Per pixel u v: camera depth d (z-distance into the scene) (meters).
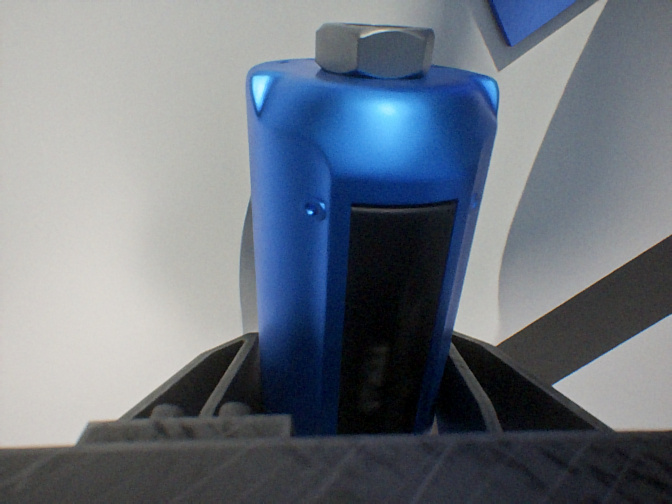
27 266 0.105
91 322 0.115
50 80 0.088
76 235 0.103
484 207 0.116
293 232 0.068
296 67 0.073
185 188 0.102
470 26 0.094
